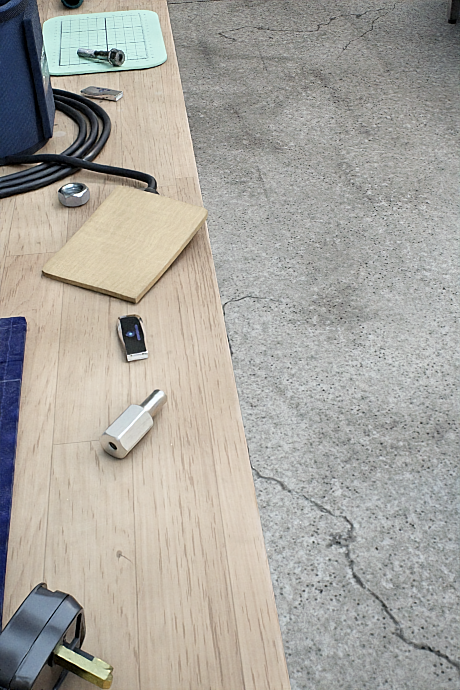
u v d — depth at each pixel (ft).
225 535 1.288
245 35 11.335
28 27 2.128
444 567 4.632
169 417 1.495
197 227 1.909
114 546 1.279
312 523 4.900
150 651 1.141
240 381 5.889
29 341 1.678
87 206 2.091
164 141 2.361
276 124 9.127
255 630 1.160
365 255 7.071
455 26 11.319
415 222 7.453
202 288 1.799
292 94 9.742
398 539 4.789
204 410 1.505
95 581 1.232
